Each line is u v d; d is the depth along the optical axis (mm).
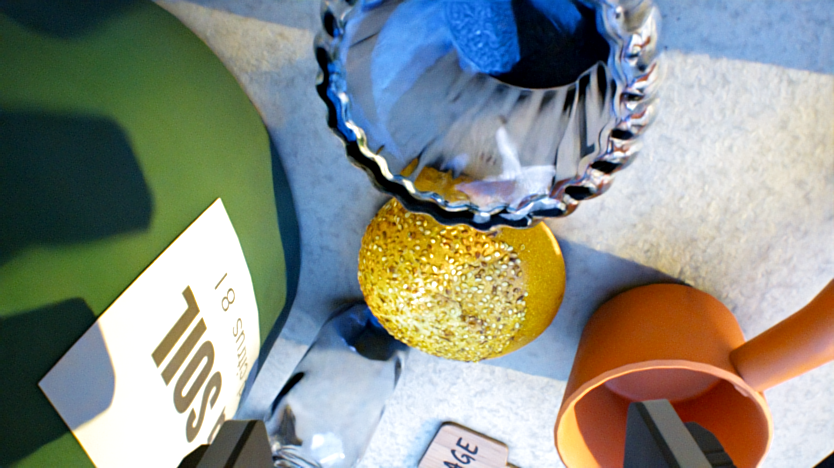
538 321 212
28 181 128
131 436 140
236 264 196
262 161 221
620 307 211
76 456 121
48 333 120
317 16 202
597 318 218
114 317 140
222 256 188
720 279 210
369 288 219
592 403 233
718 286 212
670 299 202
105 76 165
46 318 121
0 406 104
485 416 280
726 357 175
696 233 204
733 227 198
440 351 221
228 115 208
